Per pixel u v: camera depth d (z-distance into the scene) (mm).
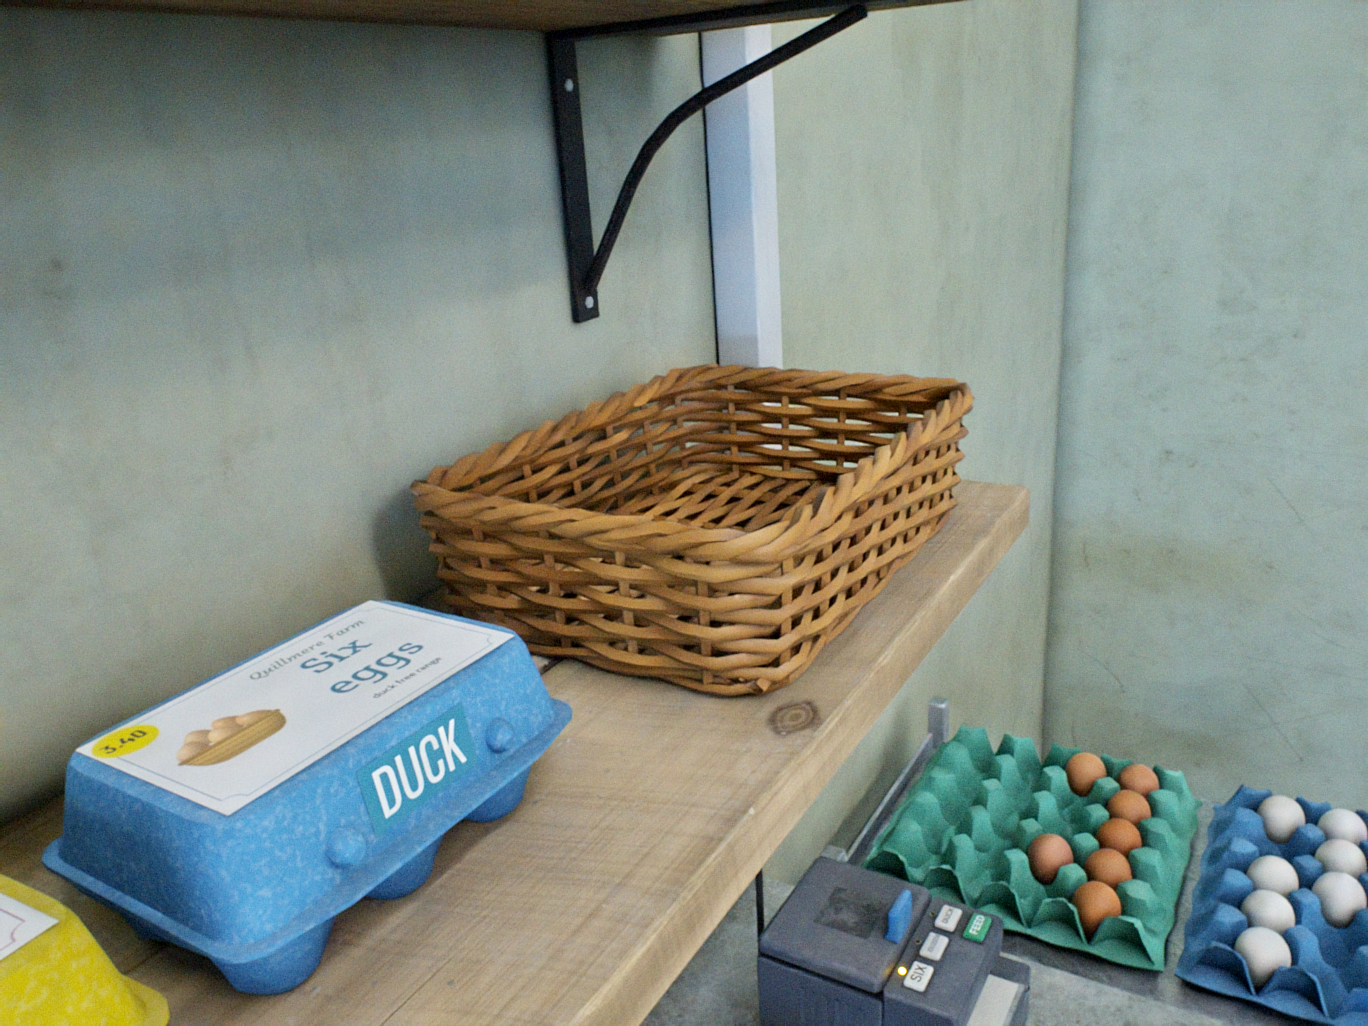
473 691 374
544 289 691
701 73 820
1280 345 1810
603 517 480
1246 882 1048
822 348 1072
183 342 481
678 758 447
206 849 303
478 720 375
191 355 485
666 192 799
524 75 651
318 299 541
